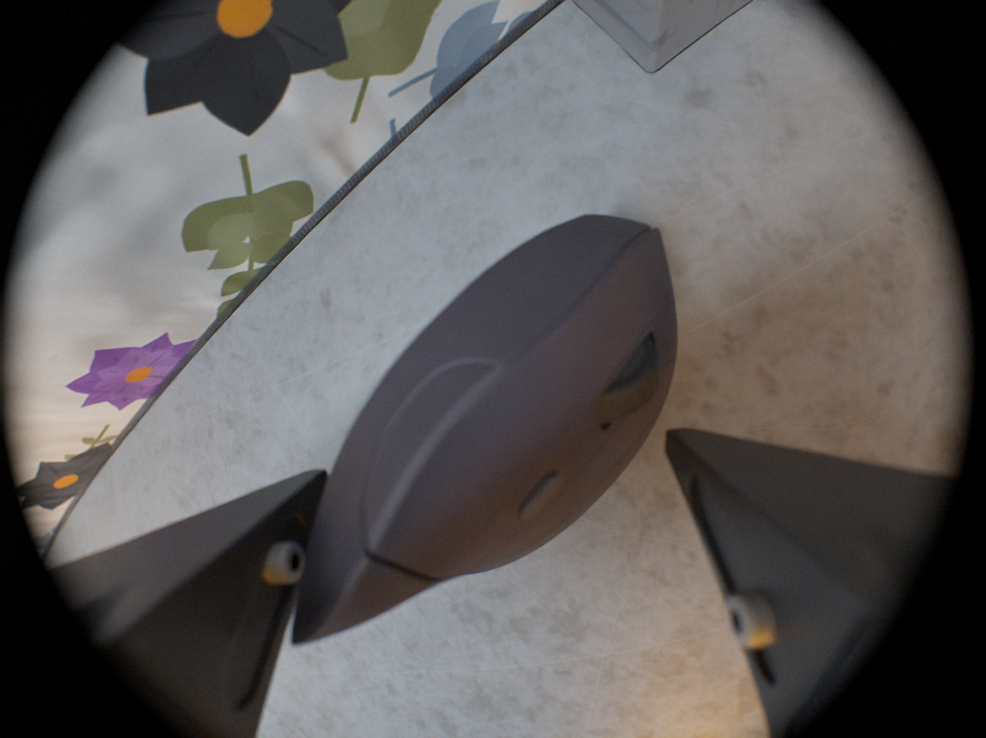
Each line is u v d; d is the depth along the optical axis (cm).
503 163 12.1
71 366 11.6
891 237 9.4
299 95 9.4
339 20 8.4
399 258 13.1
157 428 16.5
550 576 12.1
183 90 7.5
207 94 7.9
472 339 6.4
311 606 5.5
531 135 11.9
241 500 6.9
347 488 6.2
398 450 5.8
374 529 5.3
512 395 5.9
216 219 11.0
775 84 10.0
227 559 5.1
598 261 7.0
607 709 11.7
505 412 5.9
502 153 12.1
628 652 11.5
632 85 11.1
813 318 10.1
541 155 11.8
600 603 11.7
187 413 15.9
